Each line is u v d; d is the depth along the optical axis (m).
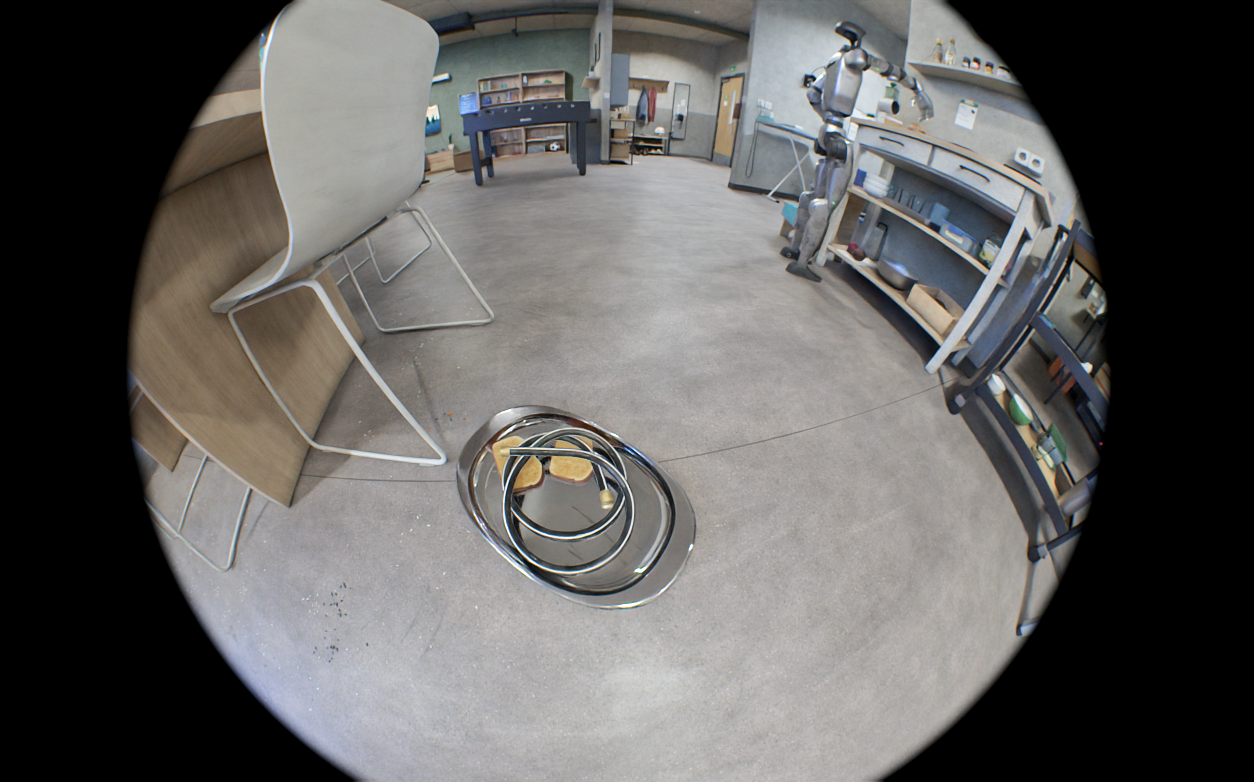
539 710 0.241
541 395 0.694
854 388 0.738
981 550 0.304
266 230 0.341
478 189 2.636
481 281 1.093
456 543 0.432
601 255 1.267
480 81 3.873
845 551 0.415
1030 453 0.301
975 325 0.732
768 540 0.455
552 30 3.374
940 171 0.533
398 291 1.061
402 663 0.248
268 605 0.202
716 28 2.772
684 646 0.329
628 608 0.363
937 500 0.447
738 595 0.386
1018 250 0.425
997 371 0.588
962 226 0.689
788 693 0.240
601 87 3.077
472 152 2.500
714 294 1.062
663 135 5.489
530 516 0.487
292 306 0.472
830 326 0.968
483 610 0.354
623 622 0.361
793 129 2.042
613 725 0.230
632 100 4.811
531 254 1.274
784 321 0.964
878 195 0.941
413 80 0.280
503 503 0.460
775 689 0.251
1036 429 0.346
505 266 1.186
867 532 0.435
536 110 2.326
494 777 0.129
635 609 0.378
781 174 2.777
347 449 0.518
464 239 1.466
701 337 0.872
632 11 2.538
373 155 0.280
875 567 0.376
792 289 1.153
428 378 0.714
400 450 0.553
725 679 0.280
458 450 0.572
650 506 0.512
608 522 0.474
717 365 0.788
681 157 5.778
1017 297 0.481
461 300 0.992
